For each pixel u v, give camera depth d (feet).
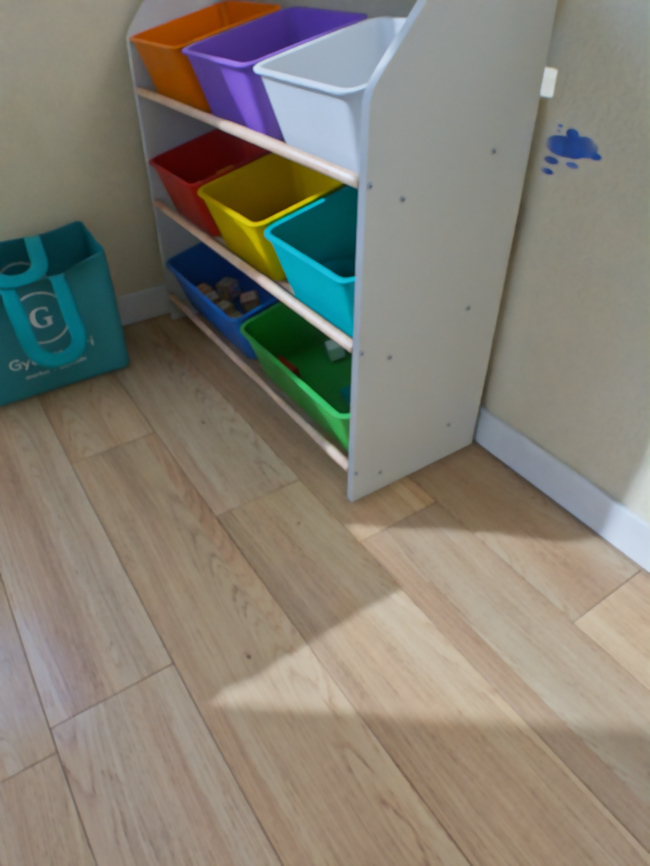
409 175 2.596
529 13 2.483
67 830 2.284
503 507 3.672
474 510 3.651
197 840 2.270
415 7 2.224
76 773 2.452
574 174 2.861
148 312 5.430
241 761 2.507
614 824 2.314
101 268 4.255
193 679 2.792
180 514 3.604
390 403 3.381
